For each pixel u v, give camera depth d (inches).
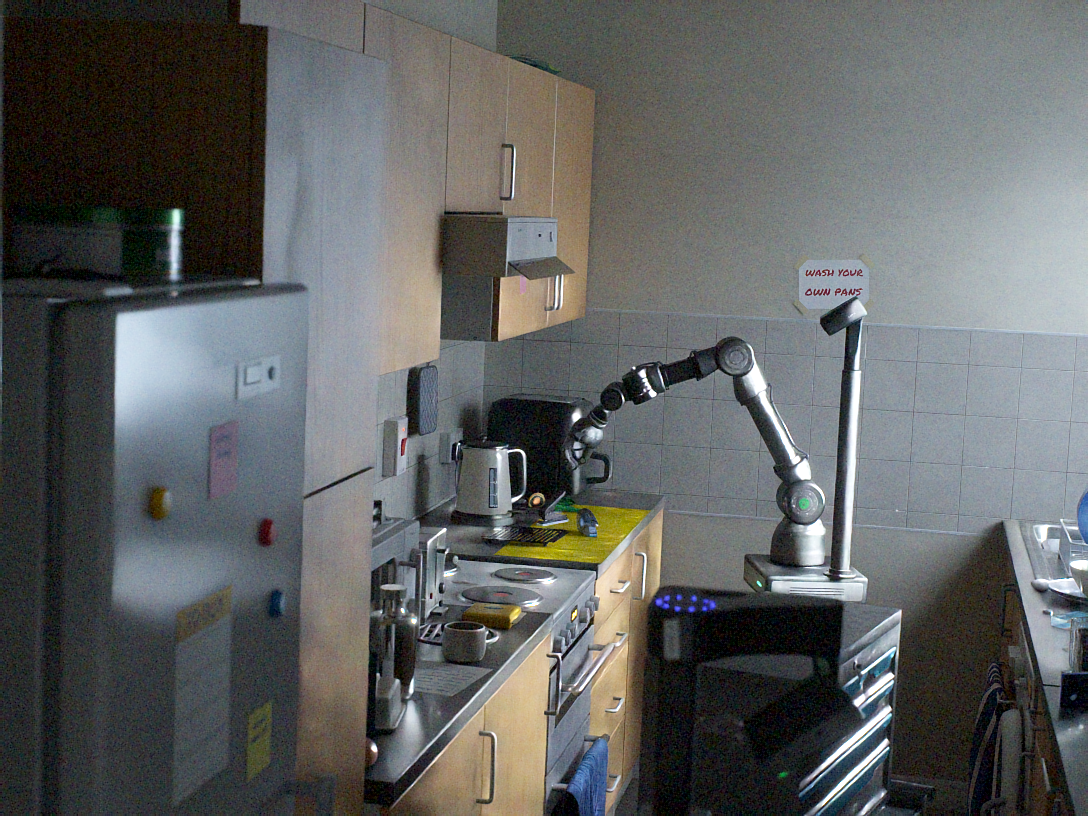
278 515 83.43
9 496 66.50
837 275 219.55
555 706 157.63
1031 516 217.80
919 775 223.58
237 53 87.10
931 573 220.85
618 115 222.97
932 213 216.62
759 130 219.73
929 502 220.05
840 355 220.44
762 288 221.53
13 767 67.54
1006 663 198.12
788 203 219.89
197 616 74.59
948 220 216.33
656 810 72.78
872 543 221.92
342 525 102.92
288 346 83.30
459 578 173.47
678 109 221.43
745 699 112.78
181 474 72.06
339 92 97.62
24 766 67.45
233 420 77.17
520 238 161.26
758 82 219.19
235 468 77.62
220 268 88.35
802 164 219.10
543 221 170.50
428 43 148.58
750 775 113.05
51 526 66.80
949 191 215.98
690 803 72.77
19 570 66.71
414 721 124.10
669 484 226.24
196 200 88.25
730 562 225.67
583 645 174.93
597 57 222.78
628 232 224.15
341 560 103.15
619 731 202.13
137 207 81.23
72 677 66.71
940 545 220.30
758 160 220.10
